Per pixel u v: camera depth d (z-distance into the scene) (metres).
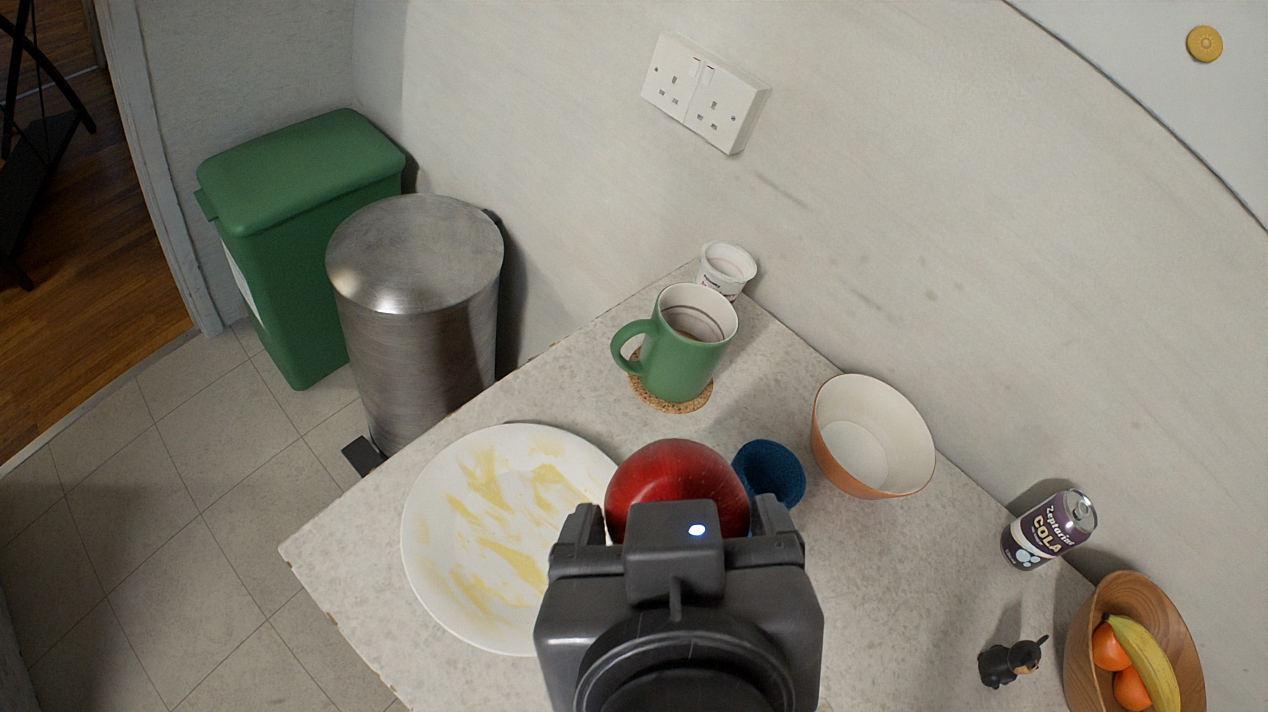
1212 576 0.590
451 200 0.856
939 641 0.525
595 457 0.468
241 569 0.785
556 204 0.825
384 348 0.761
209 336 0.967
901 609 0.530
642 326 0.481
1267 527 0.516
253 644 0.727
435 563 0.360
